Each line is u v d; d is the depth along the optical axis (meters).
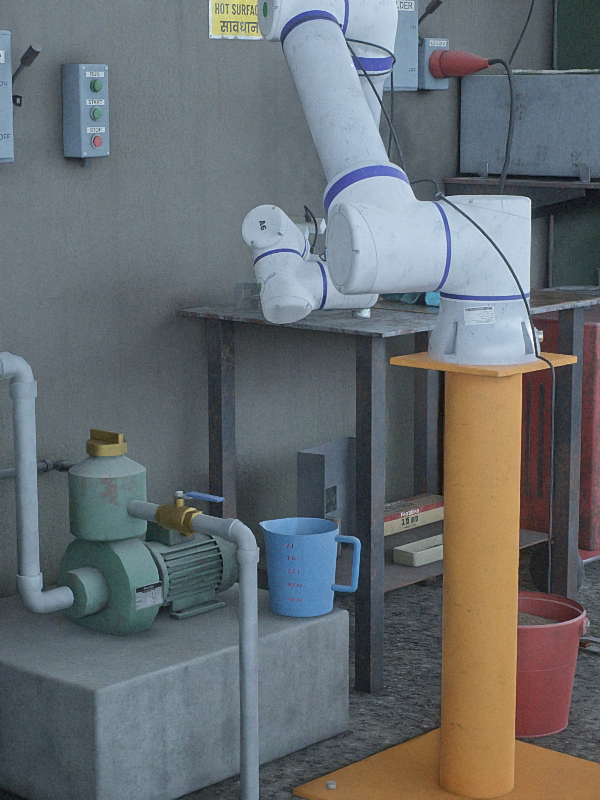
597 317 4.579
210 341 4.091
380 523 3.855
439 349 3.153
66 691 3.178
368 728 3.681
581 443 4.547
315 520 3.665
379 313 4.005
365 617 3.877
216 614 3.586
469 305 3.121
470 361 3.115
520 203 3.105
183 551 3.579
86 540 3.465
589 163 4.531
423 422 4.675
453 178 4.759
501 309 3.118
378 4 3.443
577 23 4.980
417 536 4.434
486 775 3.272
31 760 3.274
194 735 3.319
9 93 3.527
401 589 4.718
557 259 5.126
